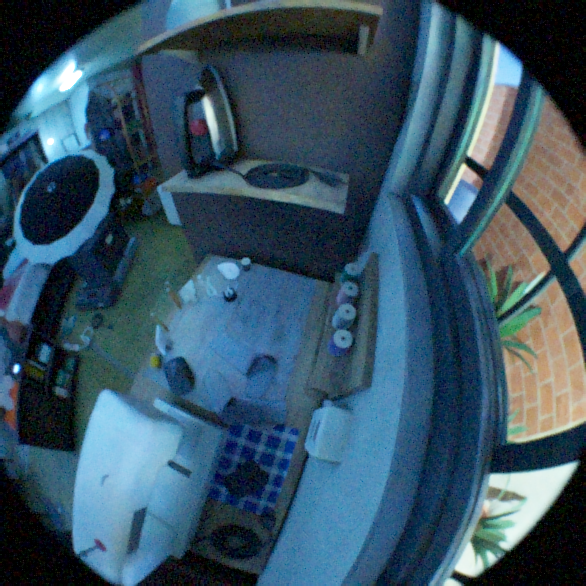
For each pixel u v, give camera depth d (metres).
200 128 0.282
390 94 0.206
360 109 0.253
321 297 0.608
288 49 0.172
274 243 0.622
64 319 1.199
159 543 0.119
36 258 0.765
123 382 1.056
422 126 0.192
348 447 0.195
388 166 0.331
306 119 0.301
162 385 0.436
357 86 0.214
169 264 1.654
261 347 0.514
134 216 2.148
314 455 0.201
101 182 1.106
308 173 0.347
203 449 0.306
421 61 0.105
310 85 0.236
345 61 0.175
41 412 0.478
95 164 1.023
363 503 0.104
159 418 0.203
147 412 0.195
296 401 0.444
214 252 0.739
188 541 0.183
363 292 0.319
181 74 0.217
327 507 0.156
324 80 0.221
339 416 0.226
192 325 0.536
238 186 0.318
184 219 0.629
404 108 0.219
